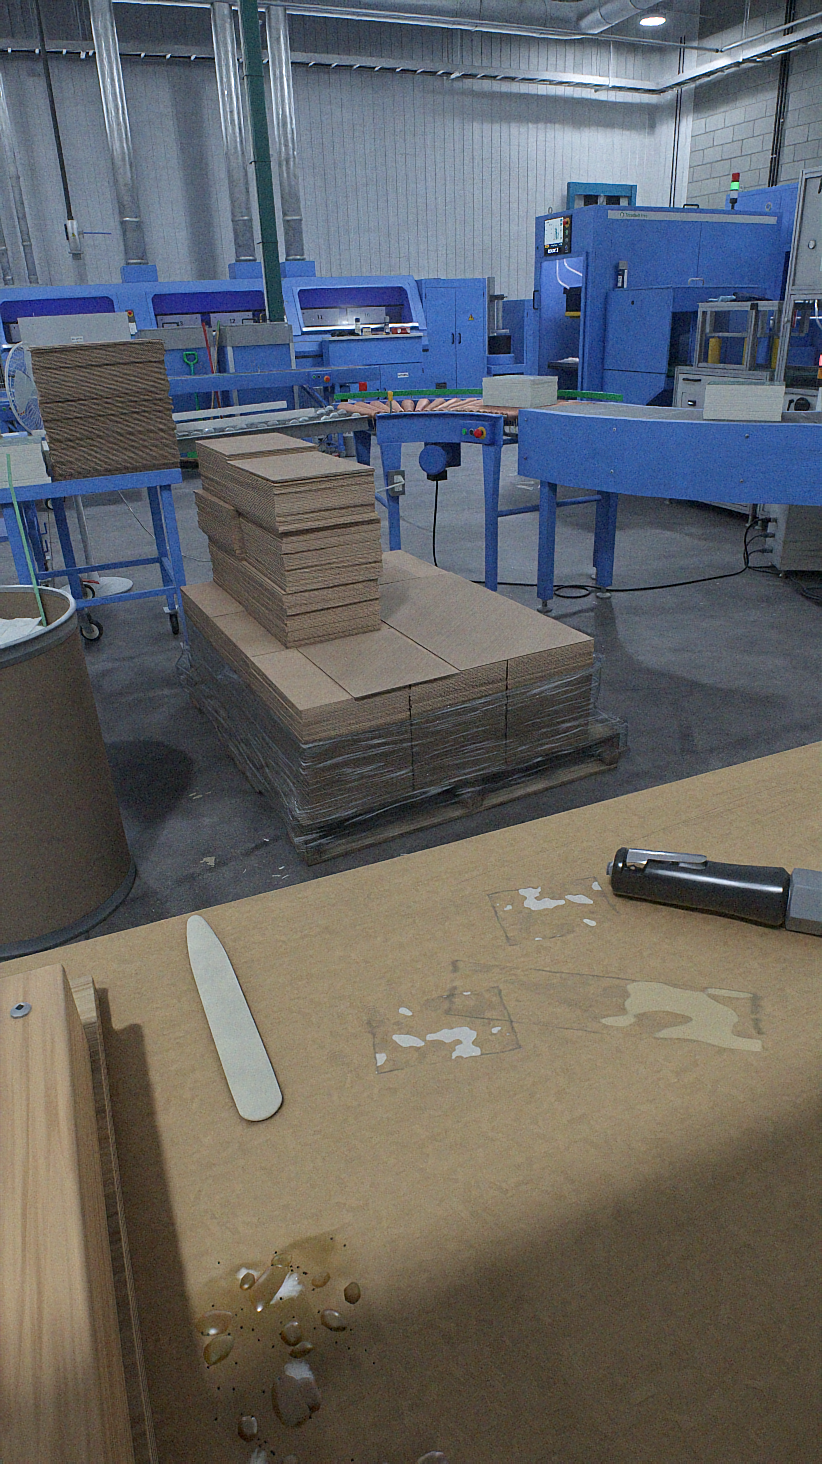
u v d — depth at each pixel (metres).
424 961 0.524
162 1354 0.323
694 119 11.931
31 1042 0.368
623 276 5.940
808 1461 0.282
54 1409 0.238
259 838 2.276
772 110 10.677
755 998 0.485
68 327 7.315
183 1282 0.348
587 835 0.643
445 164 11.768
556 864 0.611
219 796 2.484
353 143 11.212
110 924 1.967
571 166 12.459
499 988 0.500
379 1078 0.443
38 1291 0.269
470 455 8.237
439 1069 0.448
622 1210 0.372
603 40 11.869
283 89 9.259
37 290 8.911
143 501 6.693
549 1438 0.293
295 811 2.158
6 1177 0.308
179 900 2.042
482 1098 0.430
